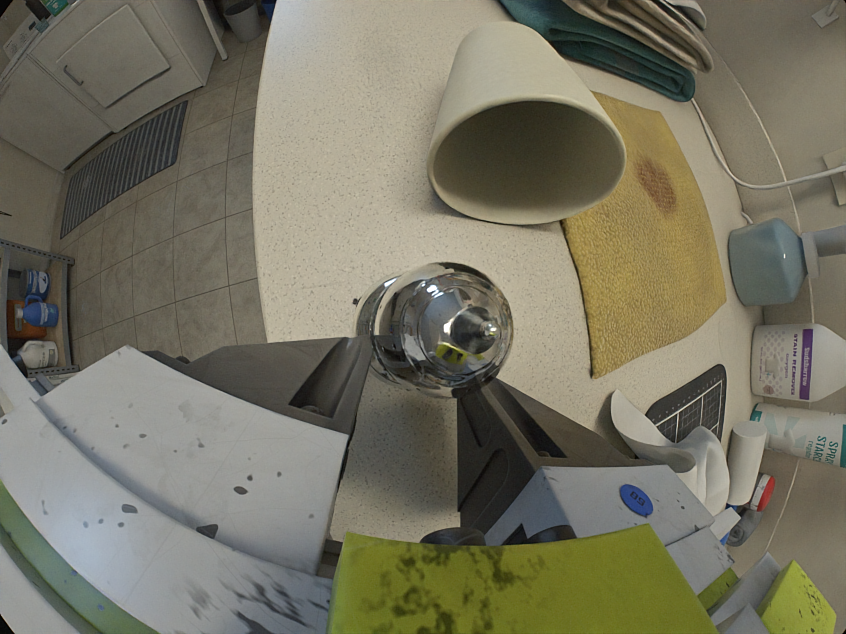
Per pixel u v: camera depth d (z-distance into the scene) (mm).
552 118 135
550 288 157
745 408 206
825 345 97
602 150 102
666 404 168
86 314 766
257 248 132
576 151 124
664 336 167
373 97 146
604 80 185
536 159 146
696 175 201
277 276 133
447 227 149
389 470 137
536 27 152
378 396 139
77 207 739
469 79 84
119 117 698
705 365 185
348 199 141
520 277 154
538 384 153
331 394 58
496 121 154
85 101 427
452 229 149
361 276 140
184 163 906
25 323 439
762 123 143
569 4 112
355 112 144
